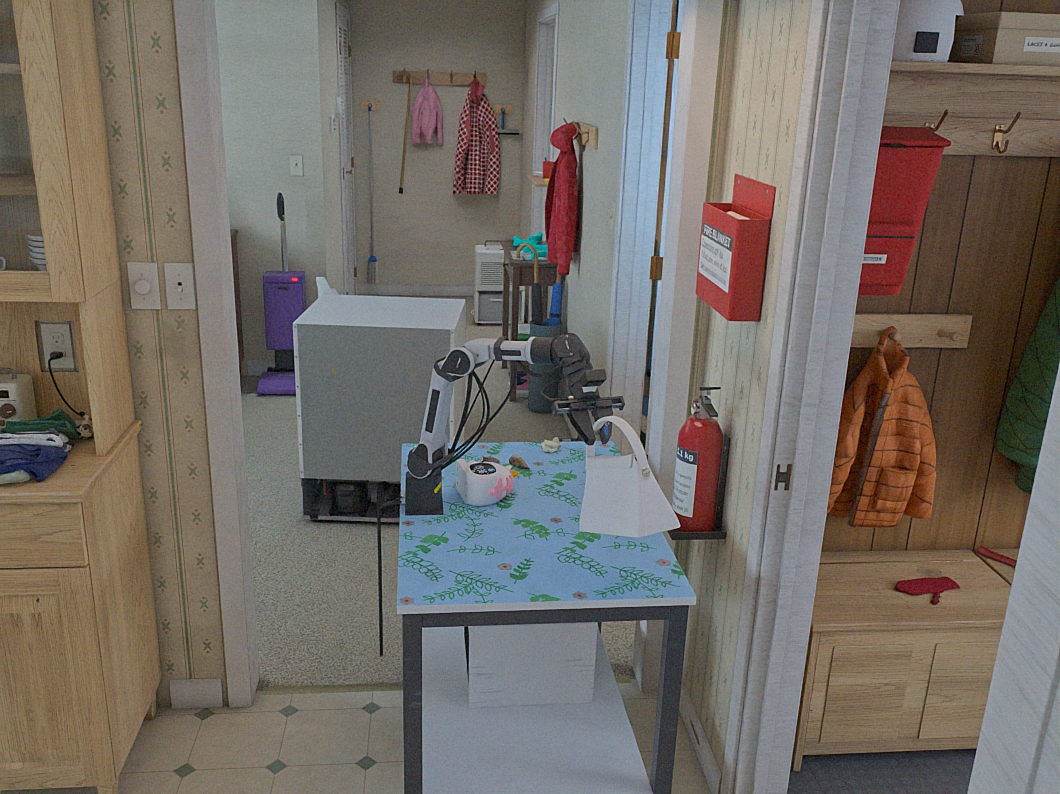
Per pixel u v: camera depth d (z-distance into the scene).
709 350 2.491
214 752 2.533
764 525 2.076
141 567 2.475
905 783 2.509
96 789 2.392
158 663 2.631
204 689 2.688
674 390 2.544
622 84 3.609
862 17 1.736
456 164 7.322
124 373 2.338
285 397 5.259
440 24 7.130
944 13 2.107
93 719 2.202
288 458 4.443
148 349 2.378
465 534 2.177
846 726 2.505
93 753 2.230
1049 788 0.997
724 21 2.269
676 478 2.349
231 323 2.445
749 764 2.259
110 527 2.235
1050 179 2.470
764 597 2.118
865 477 2.535
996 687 1.116
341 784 2.435
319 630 3.096
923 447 2.554
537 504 2.342
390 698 2.774
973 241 2.502
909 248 2.282
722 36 2.279
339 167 6.264
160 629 2.624
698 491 2.317
